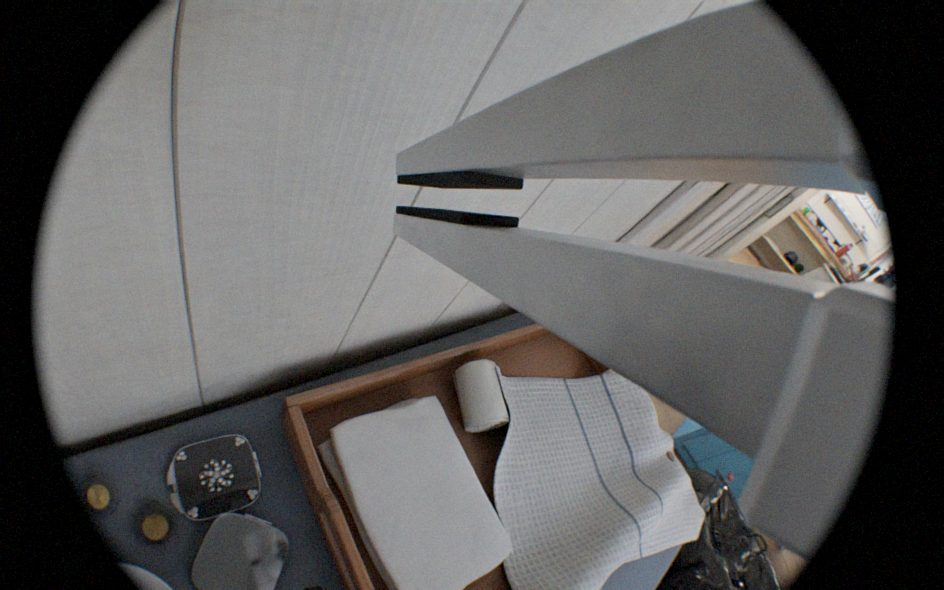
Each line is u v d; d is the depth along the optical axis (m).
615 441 0.551
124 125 0.117
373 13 0.133
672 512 0.544
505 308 0.634
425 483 0.368
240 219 0.188
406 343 0.520
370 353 0.479
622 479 0.520
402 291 0.367
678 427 1.975
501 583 0.373
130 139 0.123
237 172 0.163
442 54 0.165
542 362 0.587
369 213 0.239
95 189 0.129
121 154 0.125
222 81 0.126
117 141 0.120
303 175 0.186
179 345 0.251
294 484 0.346
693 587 0.738
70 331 0.179
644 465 0.542
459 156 0.062
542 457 0.487
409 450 0.380
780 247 5.025
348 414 0.399
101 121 0.109
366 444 0.363
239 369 0.330
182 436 0.319
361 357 0.475
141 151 0.129
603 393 0.584
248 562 0.283
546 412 0.533
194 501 0.290
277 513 0.325
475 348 0.484
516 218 0.070
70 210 0.128
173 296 0.207
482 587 0.362
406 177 0.084
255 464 0.331
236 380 0.346
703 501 0.802
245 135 0.150
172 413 0.333
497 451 0.461
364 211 0.235
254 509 0.317
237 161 0.159
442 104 0.192
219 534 0.284
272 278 0.245
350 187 0.211
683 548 0.749
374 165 0.206
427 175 0.075
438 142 0.068
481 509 0.380
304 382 0.446
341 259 0.267
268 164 0.169
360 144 0.188
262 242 0.211
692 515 0.560
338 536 0.287
